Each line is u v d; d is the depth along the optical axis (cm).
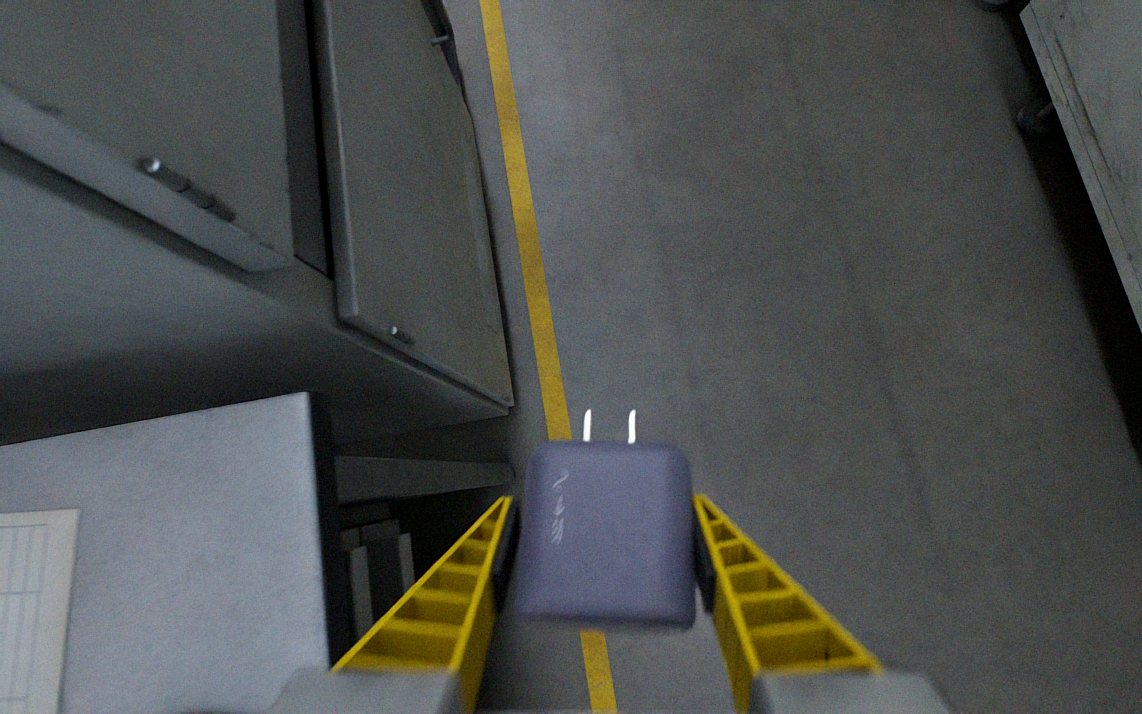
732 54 137.2
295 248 42.4
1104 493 112.5
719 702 110.7
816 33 136.6
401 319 56.8
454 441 124.5
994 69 131.3
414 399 81.7
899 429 117.8
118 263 29.5
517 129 137.8
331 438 36.5
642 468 13.9
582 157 135.1
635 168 133.5
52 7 21.4
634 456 14.1
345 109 52.2
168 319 37.9
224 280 33.7
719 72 136.6
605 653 113.9
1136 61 92.4
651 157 133.7
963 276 122.8
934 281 123.1
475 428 124.7
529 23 143.3
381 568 49.7
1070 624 108.6
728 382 122.4
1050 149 126.7
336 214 48.5
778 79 135.0
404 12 81.6
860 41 135.3
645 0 142.0
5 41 19.3
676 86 136.8
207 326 40.3
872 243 125.7
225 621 32.4
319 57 51.7
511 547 13.9
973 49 132.7
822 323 123.2
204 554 33.3
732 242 128.3
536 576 13.0
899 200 127.1
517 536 14.9
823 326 123.1
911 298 122.8
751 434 119.9
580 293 128.7
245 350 47.0
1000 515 113.2
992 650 108.8
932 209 126.2
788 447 118.8
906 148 129.3
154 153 25.3
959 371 119.1
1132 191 97.0
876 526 114.6
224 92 31.5
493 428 124.4
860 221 126.9
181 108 27.7
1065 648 107.9
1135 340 117.6
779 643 10.2
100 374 46.8
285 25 47.5
